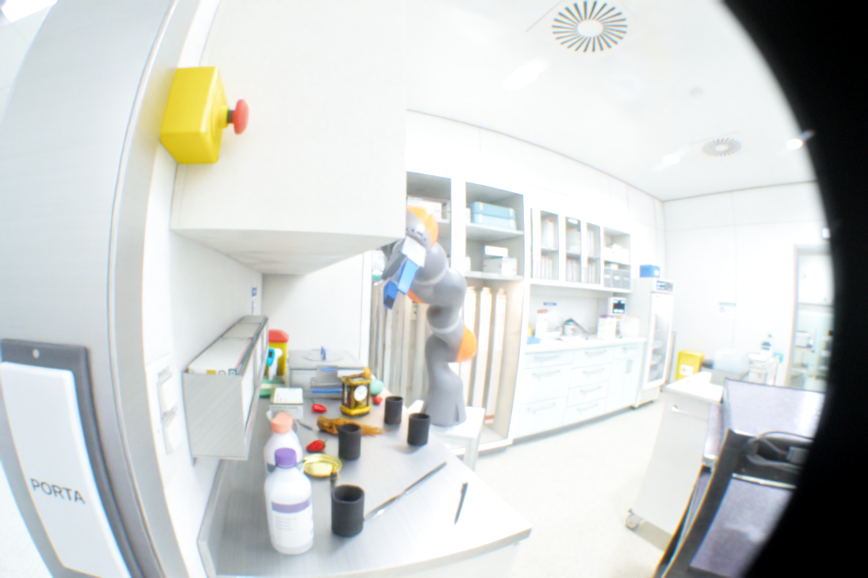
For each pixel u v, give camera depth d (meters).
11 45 0.710
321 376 1.211
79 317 0.187
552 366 2.553
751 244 2.338
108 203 0.188
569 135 2.719
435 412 1.459
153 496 0.228
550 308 3.231
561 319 3.289
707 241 3.088
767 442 0.285
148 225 0.263
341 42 0.350
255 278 1.475
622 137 2.436
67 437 0.168
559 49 1.534
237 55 0.320
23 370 0.158
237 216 0.338
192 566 0.297
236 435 0.397
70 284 0.183
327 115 0.354
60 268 0.180
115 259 0.194
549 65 1.737
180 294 0.380
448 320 1.281
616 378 2.827
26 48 0.811
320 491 0.617
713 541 0.394
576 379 2.649
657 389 3.094
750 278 2.391
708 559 0.347
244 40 0.320
